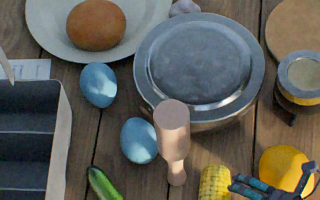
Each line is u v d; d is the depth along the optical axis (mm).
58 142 917
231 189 838
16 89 971
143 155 942
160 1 1117
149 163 985
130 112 1032
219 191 905
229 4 1130
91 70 1006
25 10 1122
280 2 1116
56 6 1143
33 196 879
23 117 1035
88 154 998
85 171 984
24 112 1034
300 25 1087
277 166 897
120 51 1068
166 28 1019
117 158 992
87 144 1007
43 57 1095
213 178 914
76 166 989
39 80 944
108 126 1021
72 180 978
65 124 962
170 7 1108
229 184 859
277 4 1125
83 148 1004
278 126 1005
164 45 996
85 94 1011
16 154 971
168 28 1019
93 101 1005
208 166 929
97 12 1067
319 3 1108
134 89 1053
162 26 1022
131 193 962
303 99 918
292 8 1106
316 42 1068
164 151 844
